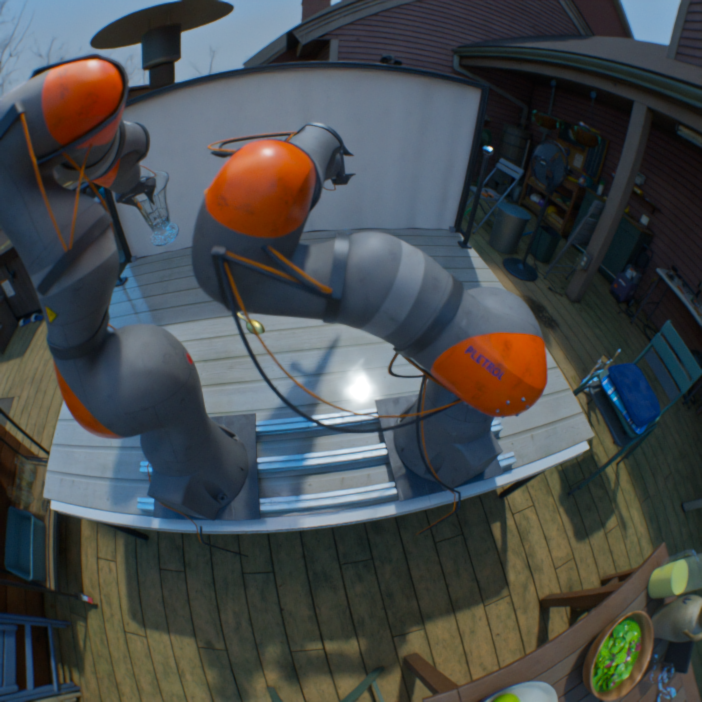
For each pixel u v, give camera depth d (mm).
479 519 1281
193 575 1009
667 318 2256
